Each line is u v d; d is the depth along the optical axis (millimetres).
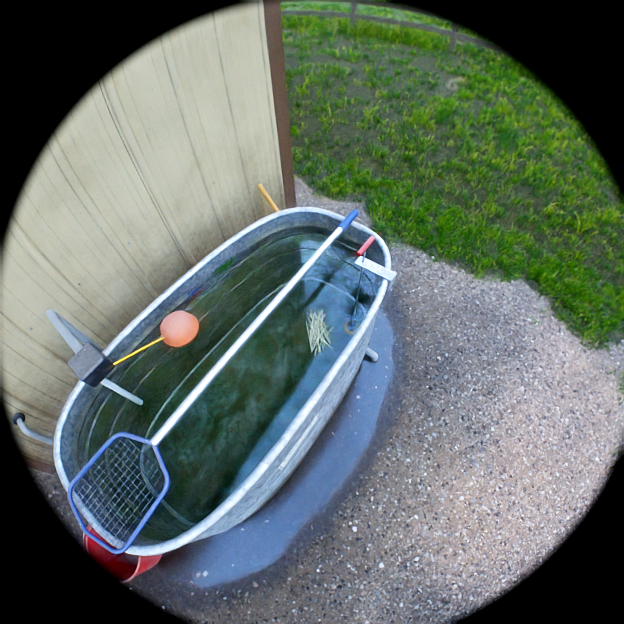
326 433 1248
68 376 1041
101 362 673
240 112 1131
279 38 1033
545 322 1541
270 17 932
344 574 970
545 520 1023
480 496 1100
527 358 1426
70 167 711
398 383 1365
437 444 1219
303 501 1106
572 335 1493
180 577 946
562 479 1107
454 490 1118
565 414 1262
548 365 1402
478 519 1053
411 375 1390
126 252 1013
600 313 1558
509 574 924
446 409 1300
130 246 1033
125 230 985
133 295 1148
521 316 1564
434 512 1077
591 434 1200
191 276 962
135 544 554
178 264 1277
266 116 1255
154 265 1166
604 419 1232
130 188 919
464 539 1018
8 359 784
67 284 872
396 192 2136
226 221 1400
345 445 1220
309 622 878
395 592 930
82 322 1000
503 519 1045
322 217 1139
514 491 1100
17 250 688
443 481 1138
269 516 1077
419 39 4831
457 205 2005
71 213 791
